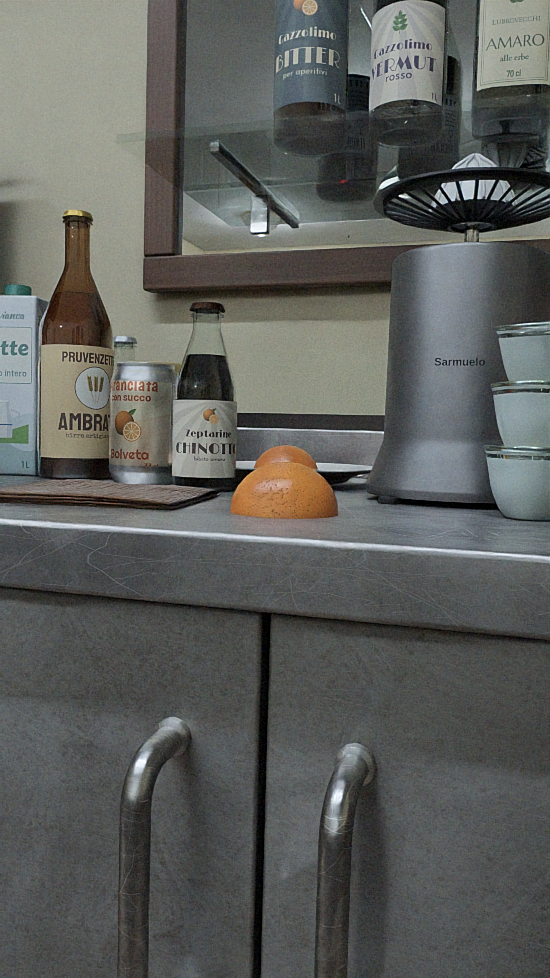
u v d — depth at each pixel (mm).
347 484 855
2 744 478
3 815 481
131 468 734
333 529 436
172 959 451
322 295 1015
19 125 1133
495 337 591
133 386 729
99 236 1105
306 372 1026
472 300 590
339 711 414
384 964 414
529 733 385
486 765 392
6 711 476
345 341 1009
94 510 503
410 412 619
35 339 834
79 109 1103
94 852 463
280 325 1033
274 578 399
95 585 430
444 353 599
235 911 438
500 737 390
